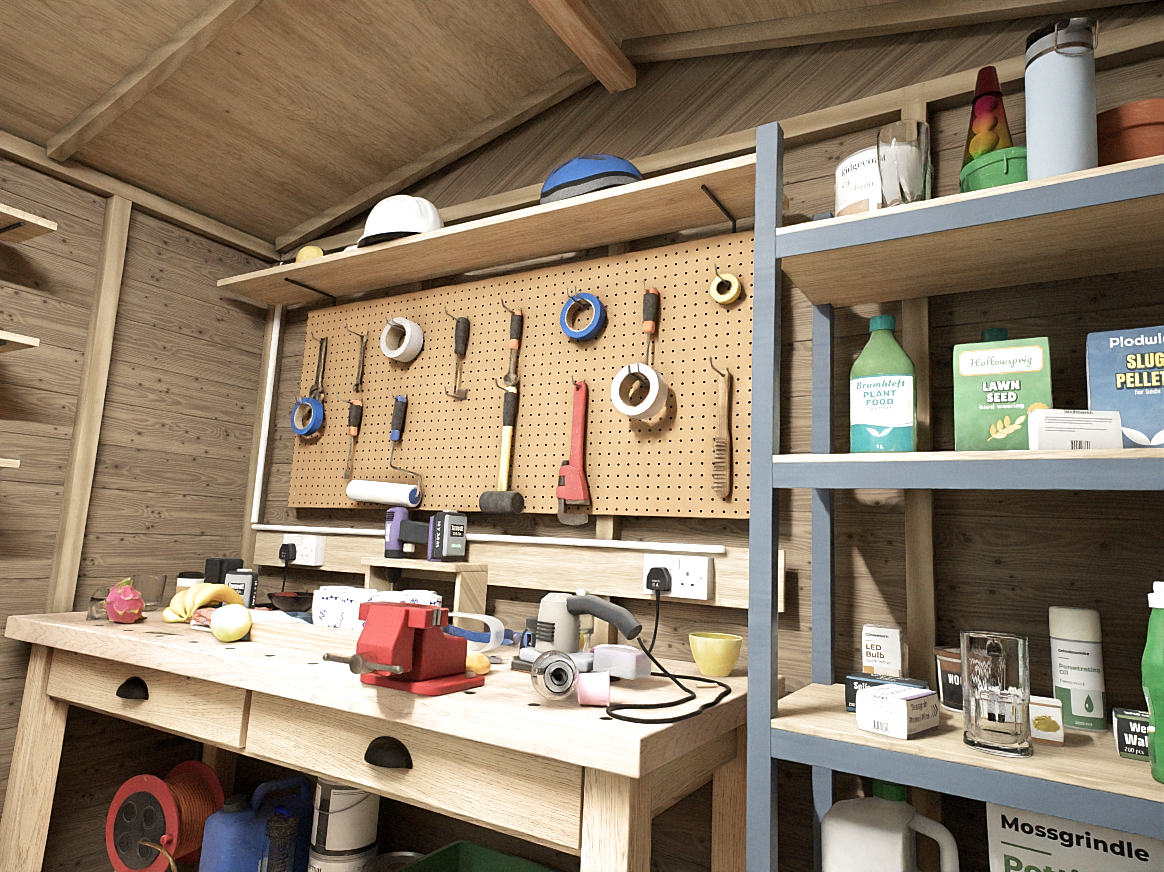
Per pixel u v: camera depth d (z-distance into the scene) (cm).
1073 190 96.4
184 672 142.3
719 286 160.0
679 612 162.5
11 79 173.6
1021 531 131.7
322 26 169.6
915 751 96.2
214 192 221.2
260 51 174.1
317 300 244.6
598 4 172.9
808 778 143.9
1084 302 132.1
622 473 167.4
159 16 162.2
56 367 197.3
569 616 132.1
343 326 225.4
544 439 180.1
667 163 176.2
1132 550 123.5
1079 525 127.6
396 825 194.6
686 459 159.7
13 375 189.3
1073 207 96.1
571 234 176.4
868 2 151.7
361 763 123.0
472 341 197.2
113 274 205.8
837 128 157.0
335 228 245.2
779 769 146.9
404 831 193.0
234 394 239.5
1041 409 98.8
